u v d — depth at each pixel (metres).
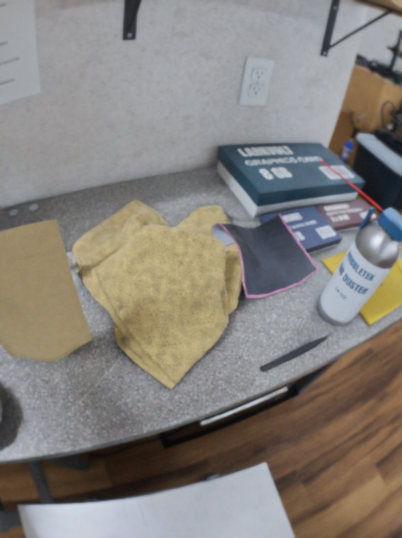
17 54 0.351
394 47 1.598
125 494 0.817
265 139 0.708
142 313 0.394
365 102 1.946
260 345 0.424
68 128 0.507
